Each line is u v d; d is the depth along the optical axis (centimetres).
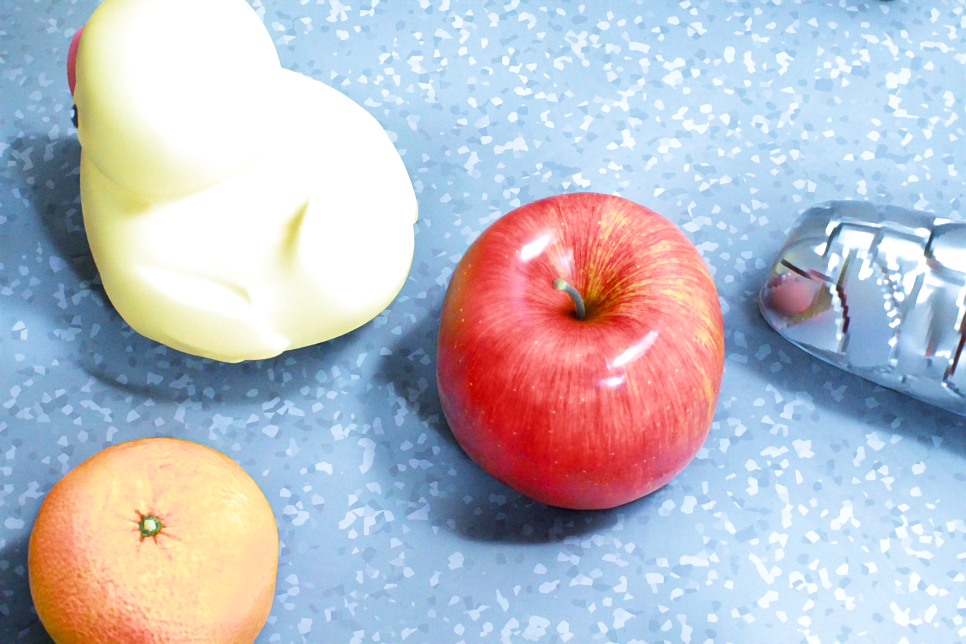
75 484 59.5
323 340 63.2
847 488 64.0
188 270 62.2
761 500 63.9
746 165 69.1
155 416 65.3
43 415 65.4
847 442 64.7
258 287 61.5
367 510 63.9
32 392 65.7
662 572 62.9
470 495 64.0
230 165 61.5
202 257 62.1
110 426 65.2
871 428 64.9
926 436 64.7
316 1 72.2
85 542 58.4
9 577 63.0
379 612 62.4
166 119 59.7
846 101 70.2
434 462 64.5
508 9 71.9
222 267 61.9
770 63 70.8
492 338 59.2
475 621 62.3
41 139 69.8
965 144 69.4
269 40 61.6
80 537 58.5
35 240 68.1
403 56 71.1
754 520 63.6
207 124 60.1
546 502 62.7
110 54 59.8
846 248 63.0
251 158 62.1
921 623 62.1
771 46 71.2
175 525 59.0
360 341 66.4
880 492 63.9
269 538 59.7
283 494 64.1
